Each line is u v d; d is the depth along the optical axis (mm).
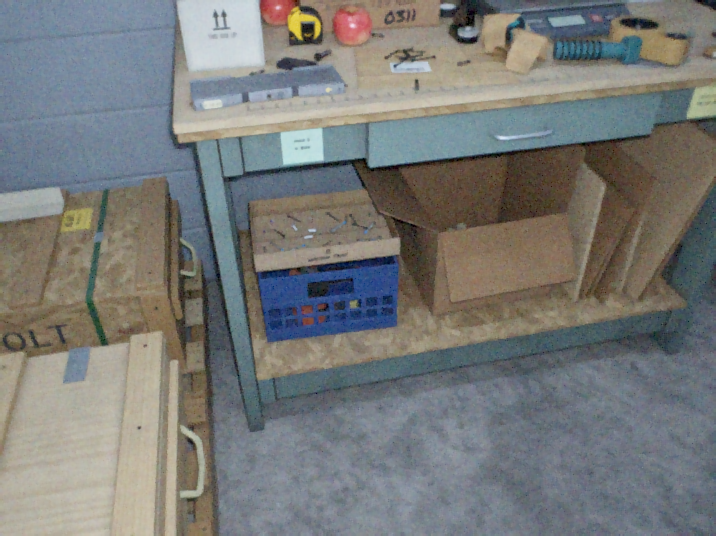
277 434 1619
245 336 1425
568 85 1188
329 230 1624
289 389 1573
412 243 1735
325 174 1982
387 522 1424
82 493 1017
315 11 1345
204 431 1500
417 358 1606
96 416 1140
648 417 1644
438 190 1846
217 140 1162
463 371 1781
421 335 1609
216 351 1857
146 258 1483
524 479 1505
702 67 1242
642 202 1524
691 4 1581
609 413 1656
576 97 1212
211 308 2008
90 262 1506
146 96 1722
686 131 1572
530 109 1215
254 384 1522
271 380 1526
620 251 1609
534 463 1540
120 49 1634
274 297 1511
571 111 1238
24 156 1744
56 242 1561
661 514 1428
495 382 1747
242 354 1456
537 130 1247
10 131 1697
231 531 1412
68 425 1125
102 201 1721
